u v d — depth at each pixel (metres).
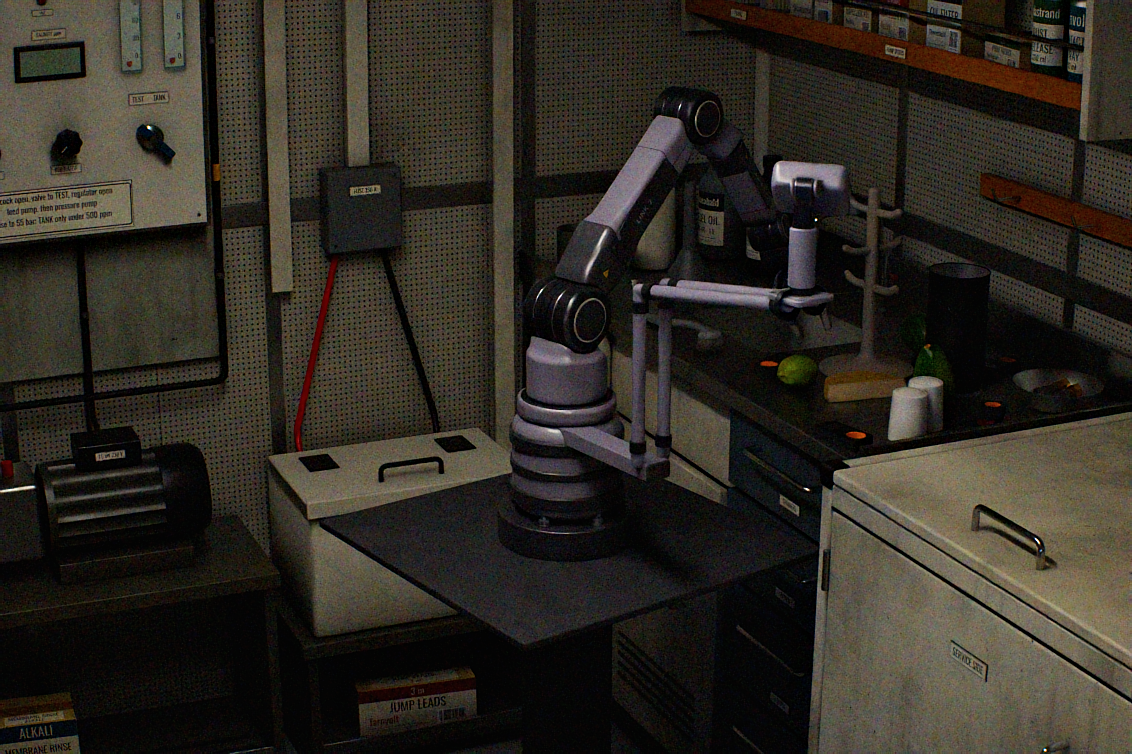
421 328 3.828
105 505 3.391
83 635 3.703
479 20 3.693
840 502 2.598
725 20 3.679
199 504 3.456
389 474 3.589
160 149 3.352
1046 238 3.173
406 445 3.745
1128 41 2.698
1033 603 2.203
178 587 3.399
